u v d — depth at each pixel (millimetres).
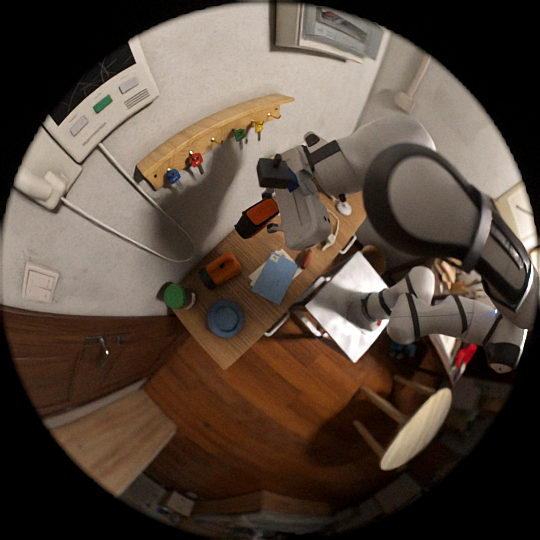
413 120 74
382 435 942
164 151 161
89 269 190
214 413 1096
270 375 1195
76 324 185
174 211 313
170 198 277
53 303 112
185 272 542
